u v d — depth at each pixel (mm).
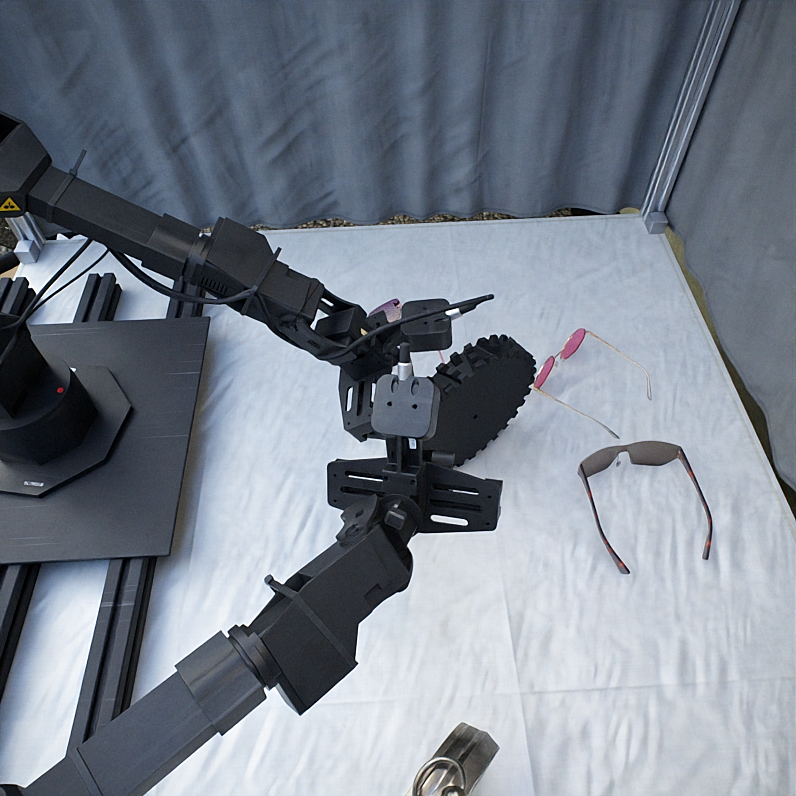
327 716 689
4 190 512
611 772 653
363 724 684
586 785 647
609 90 1019
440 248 1135
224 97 992
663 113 1049
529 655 723
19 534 770
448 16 923
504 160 1106
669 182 1099
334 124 1038
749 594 760
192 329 965
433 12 910
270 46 931
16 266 1517
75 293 1083
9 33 901
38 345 951
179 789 651
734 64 927
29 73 944
